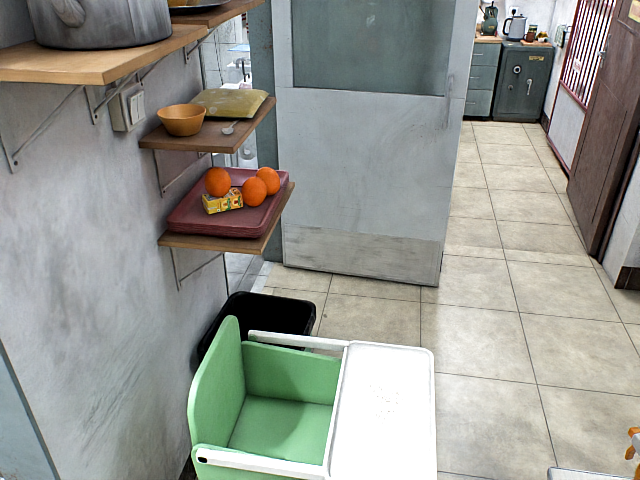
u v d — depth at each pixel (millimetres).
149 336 1402
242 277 2936
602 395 2190
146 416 1426
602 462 1916
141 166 1279
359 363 1318
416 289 2835
